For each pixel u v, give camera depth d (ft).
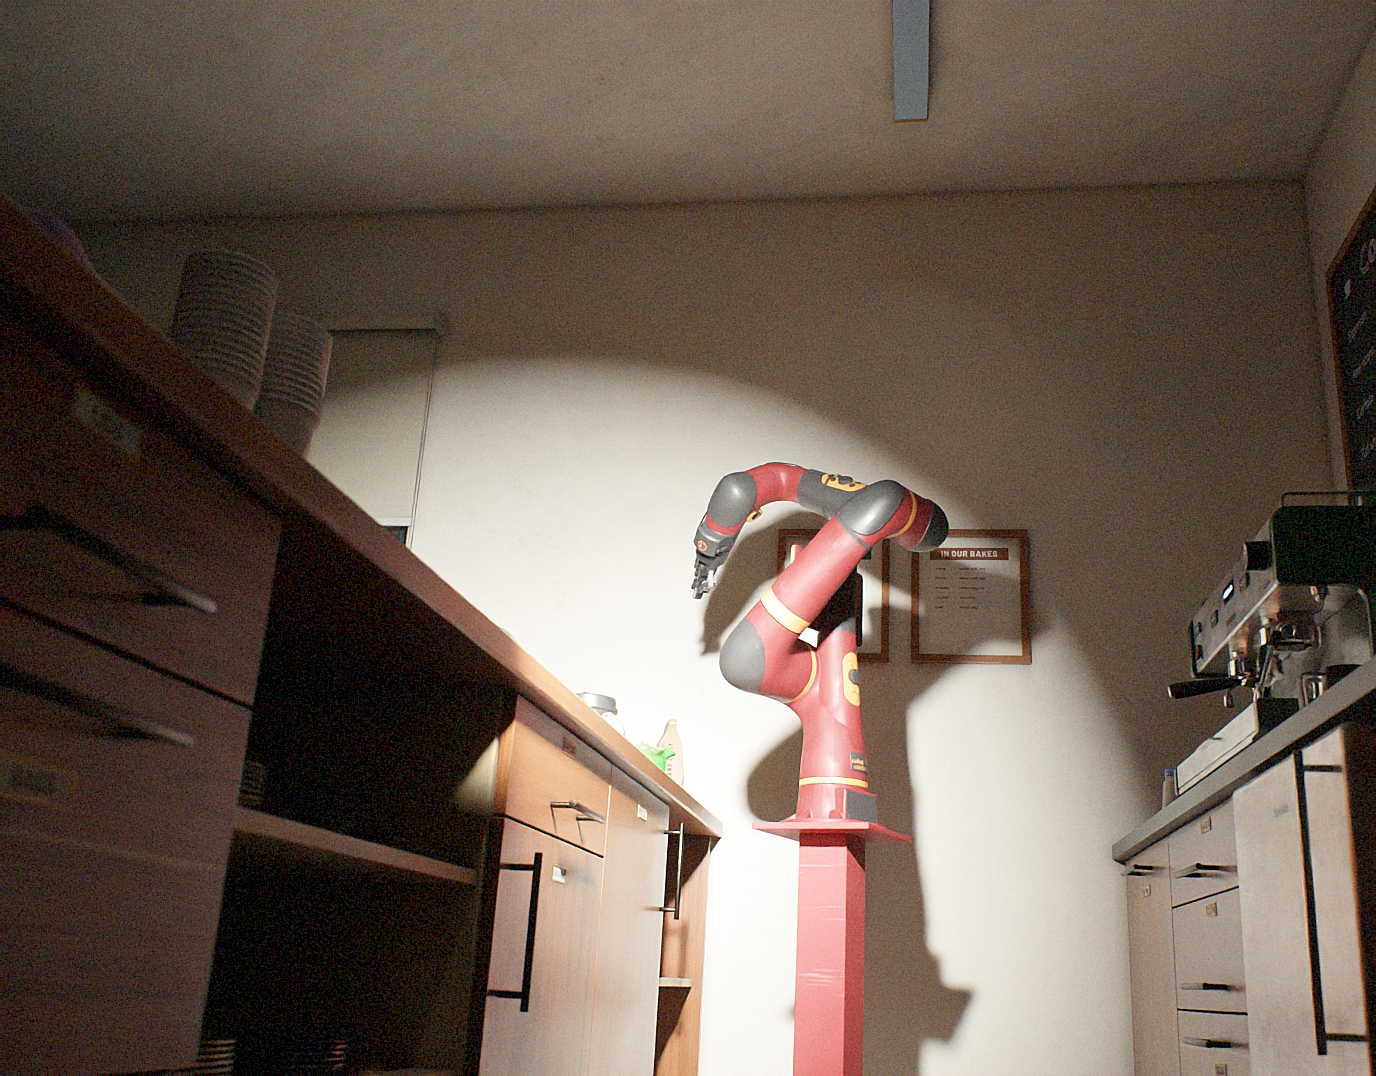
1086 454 12.177
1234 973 7.213
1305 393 12.065
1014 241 12.976
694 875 11.335
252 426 3.312
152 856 3.052
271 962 5.589
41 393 2.659
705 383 12.968
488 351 13.431
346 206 14.080
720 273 13.336
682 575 12.363
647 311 13.317
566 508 12.753
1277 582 7.190
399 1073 5.045
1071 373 12.451
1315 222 12.321
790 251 13.300
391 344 13.576
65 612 2.737
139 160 13.460
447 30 11.357
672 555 12.442
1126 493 12.006
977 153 12.623
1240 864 6.517
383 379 13.447
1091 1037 10.618
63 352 2.750
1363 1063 4.704
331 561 4.092
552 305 13.496
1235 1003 7.183
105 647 2.923
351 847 4.334
